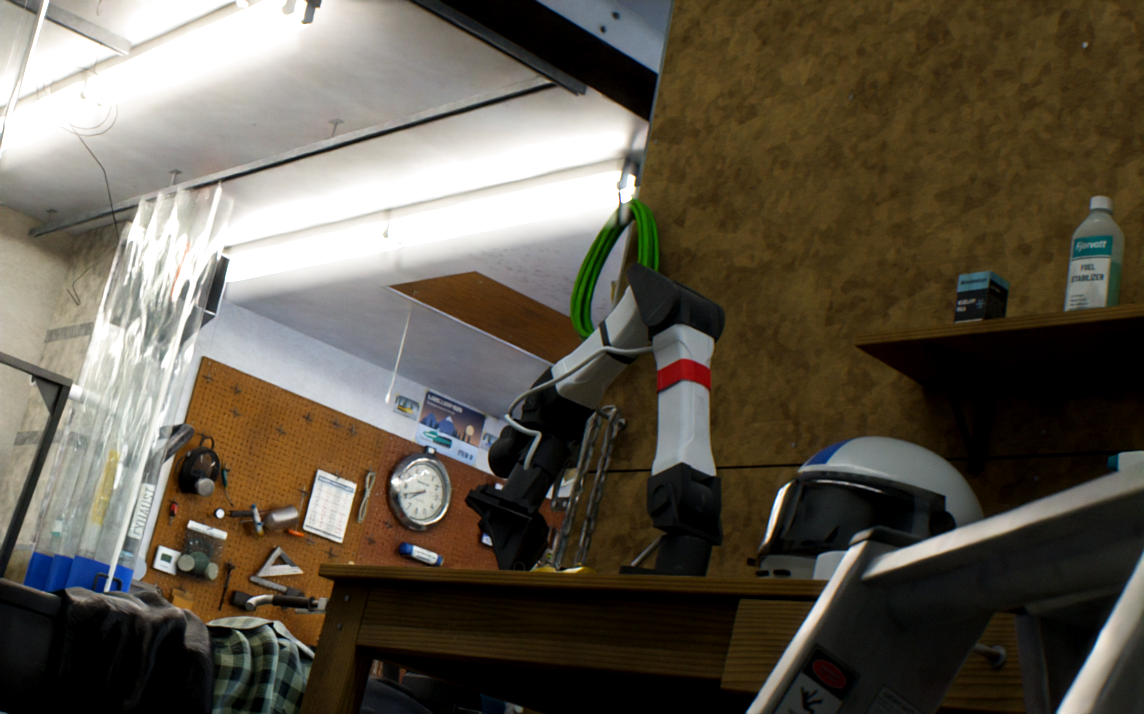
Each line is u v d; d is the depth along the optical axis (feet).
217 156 21.256
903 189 8.354
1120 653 1.812
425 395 28.738
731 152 9.578
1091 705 1.802
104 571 20.284
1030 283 7.473
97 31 18.457
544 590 7.031
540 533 7.706
